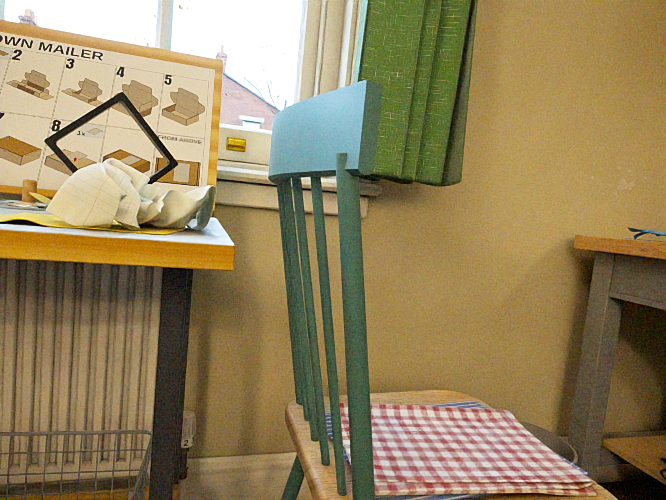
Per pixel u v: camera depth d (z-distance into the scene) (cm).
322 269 49.3
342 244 42.3
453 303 125.5
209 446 111.1
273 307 111.6
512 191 126.7
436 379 126.8
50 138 52.2
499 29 120.1
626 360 145.5
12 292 87.3
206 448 110.9
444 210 121.6
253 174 102.6
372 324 119.5
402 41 92.7
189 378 107.9
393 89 93.0
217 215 105.5
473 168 122.6
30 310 88.5
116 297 92.9
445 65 98.3
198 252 35.8
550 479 58.9
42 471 92.3
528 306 132.6
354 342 43.6
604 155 134.1
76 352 92.3
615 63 131.5
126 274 92.6
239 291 108.8
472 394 130.7
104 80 78.2
